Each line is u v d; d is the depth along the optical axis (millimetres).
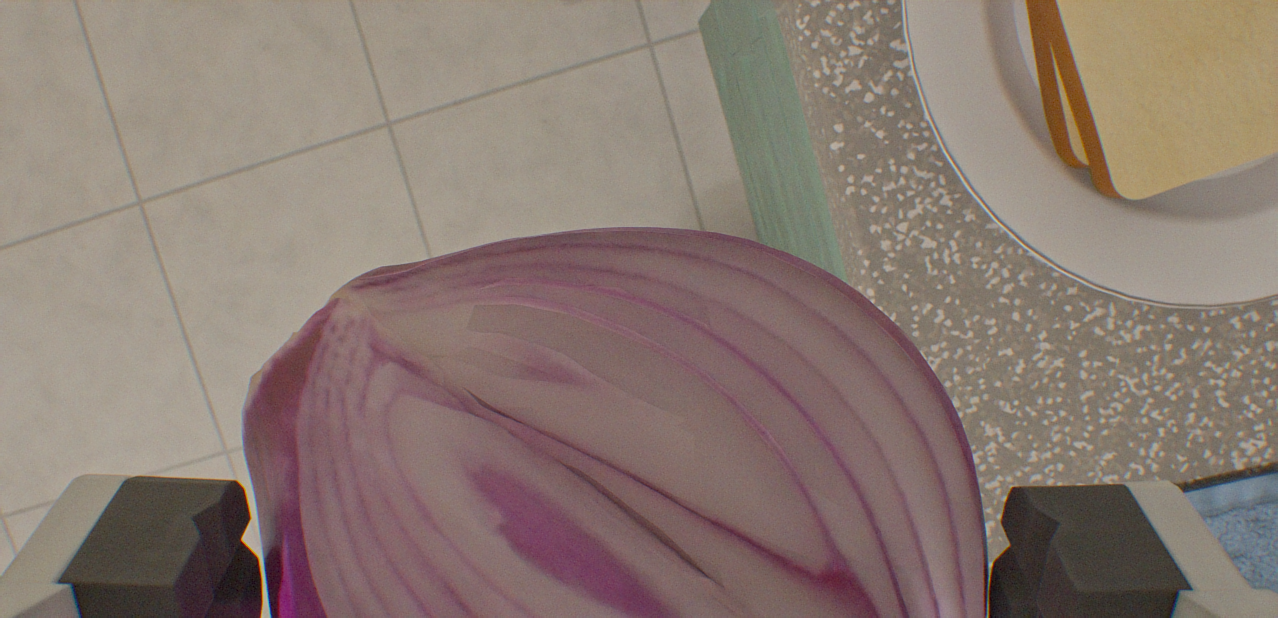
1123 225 351
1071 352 373
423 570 96
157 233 1276
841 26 357
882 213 365
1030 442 377
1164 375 374
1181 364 374
